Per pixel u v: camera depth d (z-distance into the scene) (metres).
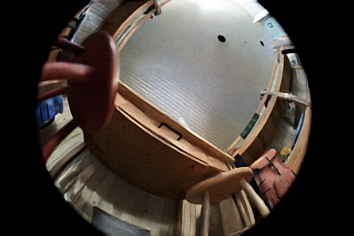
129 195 0.427
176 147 0.348
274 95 0.781
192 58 1.742
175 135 0.424
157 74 1.918
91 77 0.101
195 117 2.138
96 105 0.135
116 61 0.123
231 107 1.978
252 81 1.695
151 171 0.389
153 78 1.943
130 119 0.313
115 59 0.119
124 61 1.843
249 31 1.120
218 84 1.857
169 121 0.438
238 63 1.624
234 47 1.501
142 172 0.401
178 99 2.040
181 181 0.400
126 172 0.425
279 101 0.747
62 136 0.069
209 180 0.195
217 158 0.483
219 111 2.037
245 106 1.924
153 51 1.748
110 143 0.363
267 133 1.019
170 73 1.885
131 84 2.022
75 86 0.127
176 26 1.489
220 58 1.662
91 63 0.109
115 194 0.354
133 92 0.411
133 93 0.411
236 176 0.167
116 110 0.306
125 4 0.483
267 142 1.076
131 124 0.317
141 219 0.259
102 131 0.507
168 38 1.622
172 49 1.710
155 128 0.365
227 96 1.913
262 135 1.040
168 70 1.868
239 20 1.033
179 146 0.358
